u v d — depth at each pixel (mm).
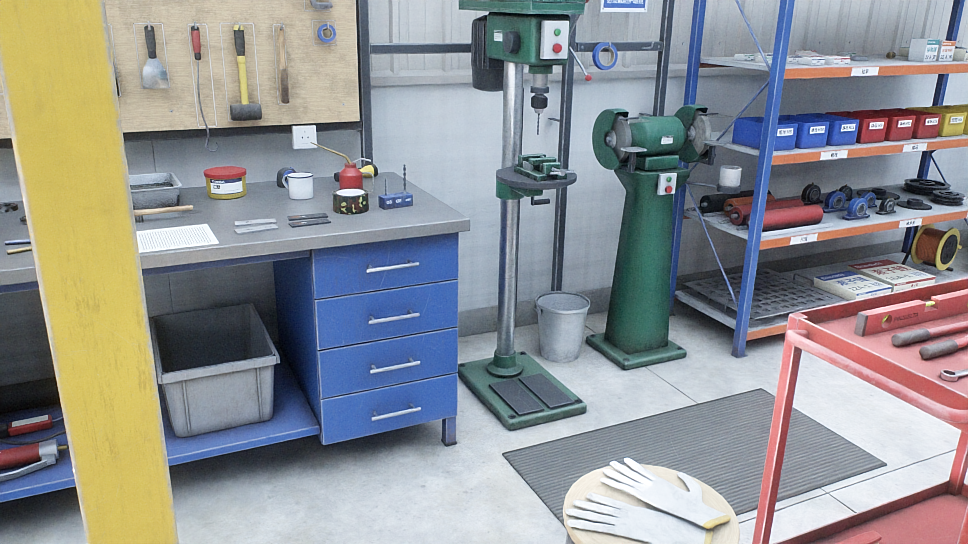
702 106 3228
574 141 3574
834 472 2627
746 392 3153
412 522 2347
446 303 2543
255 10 2647
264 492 2474
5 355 2810
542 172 2758
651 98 3685
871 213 3772
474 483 2541
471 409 2996
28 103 753
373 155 3177
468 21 3190
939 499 2258
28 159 768
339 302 2377
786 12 2984
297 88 2787
